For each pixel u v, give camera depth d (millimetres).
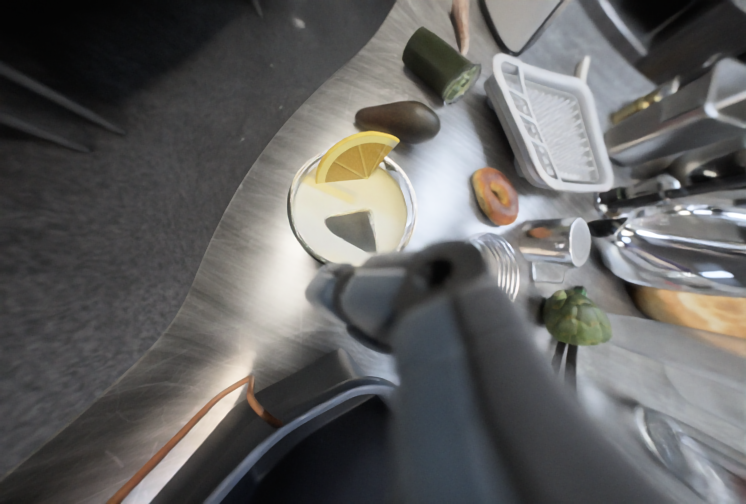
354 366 161
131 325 745
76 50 863
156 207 822
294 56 1178
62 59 847
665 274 372
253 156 1017
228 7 1088
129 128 848
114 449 158
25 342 702
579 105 420
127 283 758
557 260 260
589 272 428
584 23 604
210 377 175
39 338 706
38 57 833
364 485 127
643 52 1389
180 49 969
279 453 180
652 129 493
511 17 422
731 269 348
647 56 1413
